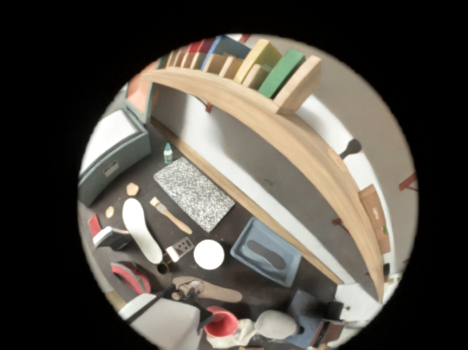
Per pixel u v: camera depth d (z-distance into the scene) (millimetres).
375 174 198
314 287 522
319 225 435
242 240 472
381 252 191
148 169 400
